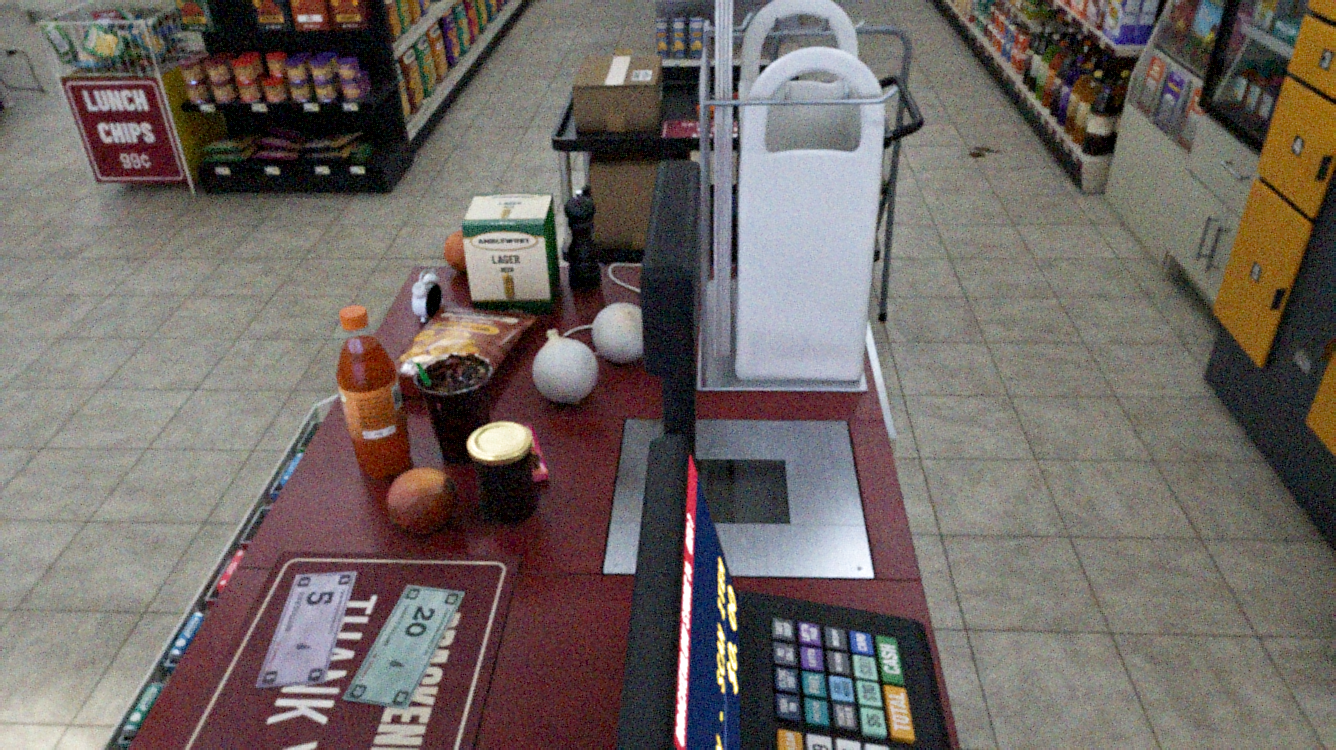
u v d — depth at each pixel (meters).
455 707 0.947
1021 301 3.509
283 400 3.090
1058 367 3.138
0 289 3.792
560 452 1.290
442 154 4.936
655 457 0.768
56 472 2.806
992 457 2.756
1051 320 3.390
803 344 1.378
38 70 6.476
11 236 4.214
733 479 1.295
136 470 2.804
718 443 1.298
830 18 1.426
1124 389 3.024
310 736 0.923
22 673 2.189
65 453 2.882
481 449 1.123
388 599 1.070
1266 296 2.645
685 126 2.671
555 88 5.843
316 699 0.959
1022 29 5.345
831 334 1.368
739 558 1.114
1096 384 3.051
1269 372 2.668
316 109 4.312
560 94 5.739
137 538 2.559
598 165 2.658
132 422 3.008
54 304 3.676
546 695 0.960
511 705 0.951
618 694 0.959
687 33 6.042
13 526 2.612
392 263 3.898
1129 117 4.002
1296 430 2.568
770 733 0.843
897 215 4.167
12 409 3.085
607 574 1.101
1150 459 2.731
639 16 7.338
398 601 1.065
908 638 0.967
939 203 4.263
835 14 1.423
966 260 3.794
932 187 4.416
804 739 0.844
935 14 7.159
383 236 4.118
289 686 0.973
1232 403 2.892
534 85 5.905
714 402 1.379
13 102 5.879
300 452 1.782
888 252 3.309
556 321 1.585
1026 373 3.114
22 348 3.405
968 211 4.184
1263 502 2.568
